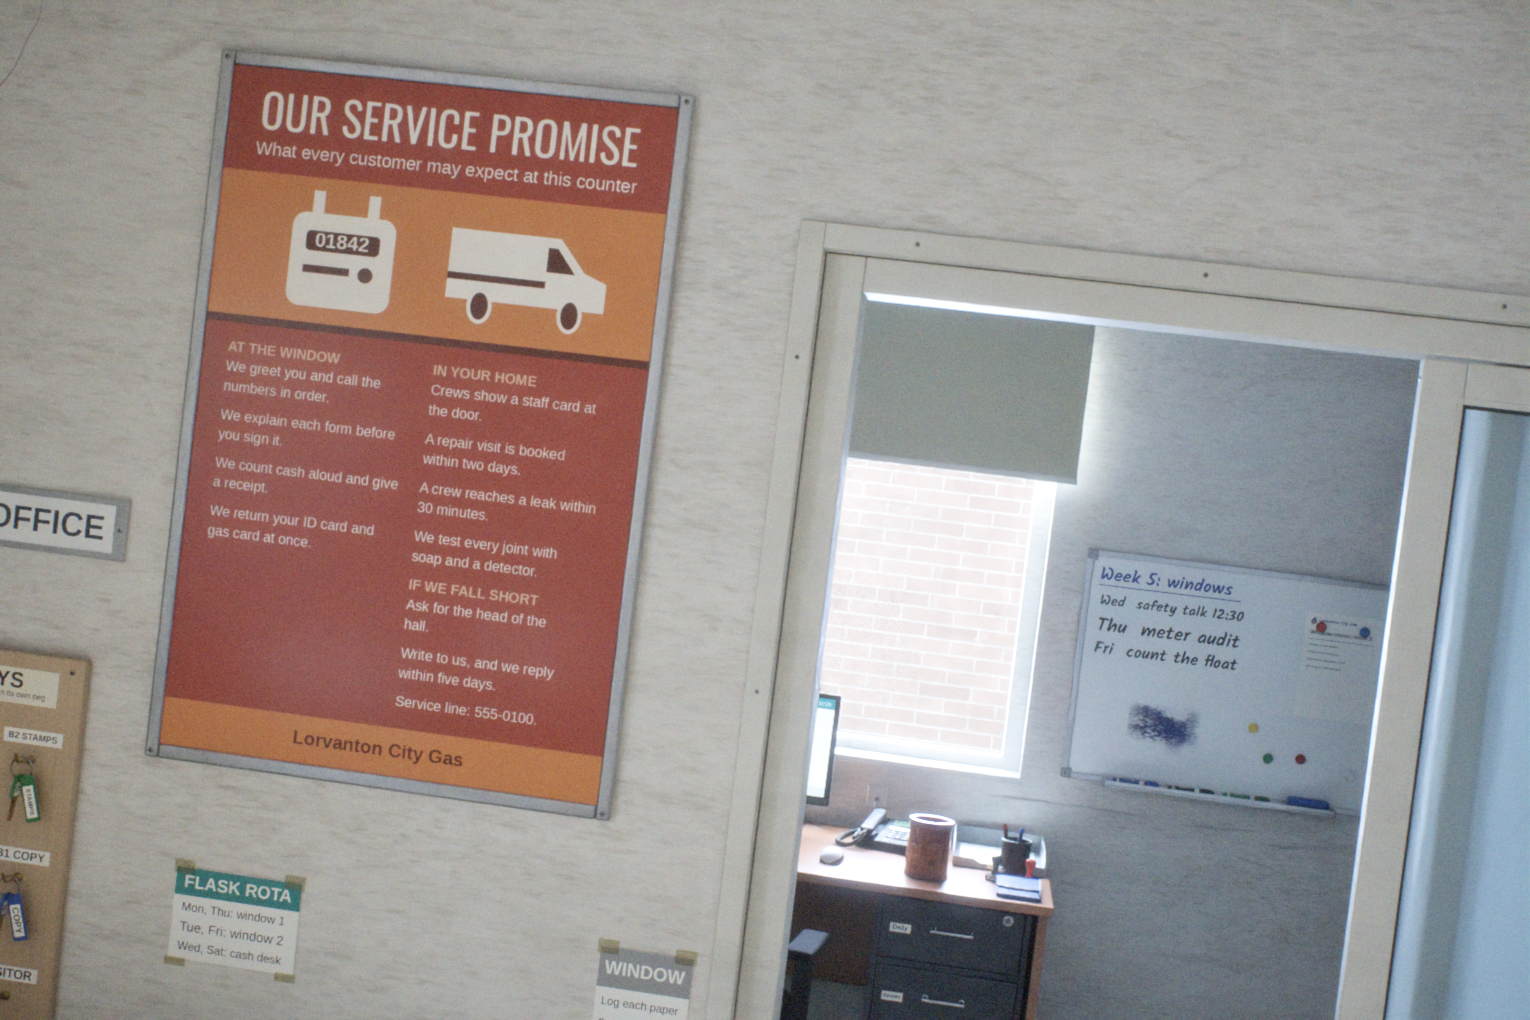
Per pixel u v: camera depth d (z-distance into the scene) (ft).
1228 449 18.078
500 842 7.034
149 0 7.131
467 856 7.049
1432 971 6.803
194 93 7.117
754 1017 7.021
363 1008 7.105
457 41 7.000
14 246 7.208
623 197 6.905
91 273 7.175
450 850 7.056
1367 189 6.641
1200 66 6.698
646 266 6.900
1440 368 6.734
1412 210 6.625
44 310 7.199
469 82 6.950
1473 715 6.771
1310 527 18.005
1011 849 16.916
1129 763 18.190
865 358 18.274
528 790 6.984
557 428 6.948
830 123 6.849
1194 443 18.113
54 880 7.179
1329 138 6.652
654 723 6.961
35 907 7.189
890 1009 16.427
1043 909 15.956
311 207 7.039
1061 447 18.078
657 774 6.963
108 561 7.188
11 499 7.208
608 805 6.939
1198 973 18.196
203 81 7.112
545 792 6.977
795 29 6.858
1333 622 17.949
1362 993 6.803
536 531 6.964
